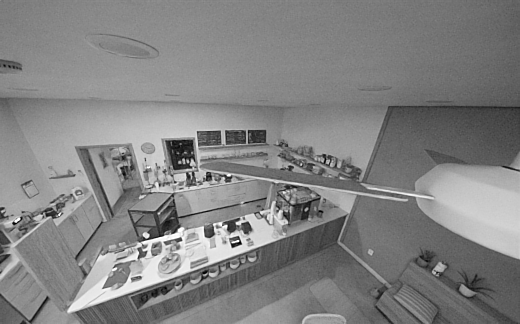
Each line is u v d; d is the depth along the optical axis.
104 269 1.812
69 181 3.194
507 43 0.303
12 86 1.154
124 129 3.260
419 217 2.051
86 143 3.080
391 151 2.266
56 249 1.405
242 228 2.473
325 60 0.493
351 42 0.360
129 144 3.388
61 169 3.063
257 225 2.636
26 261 1.133
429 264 2.001
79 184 3.288
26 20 0.283
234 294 2.380
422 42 0.336
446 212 0.246
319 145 3.558
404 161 2.135
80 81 0.971
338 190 0.274
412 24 0.273
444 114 1.726
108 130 3.152
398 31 0.300
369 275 2.720
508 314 1.447
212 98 2.197
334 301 2.310
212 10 0.263
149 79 0.895
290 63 0.539
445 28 0.275
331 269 2.815
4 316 1.622
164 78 0.860
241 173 0.328
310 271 2.770
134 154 3.502
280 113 4.694
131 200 4.715
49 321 1.946
